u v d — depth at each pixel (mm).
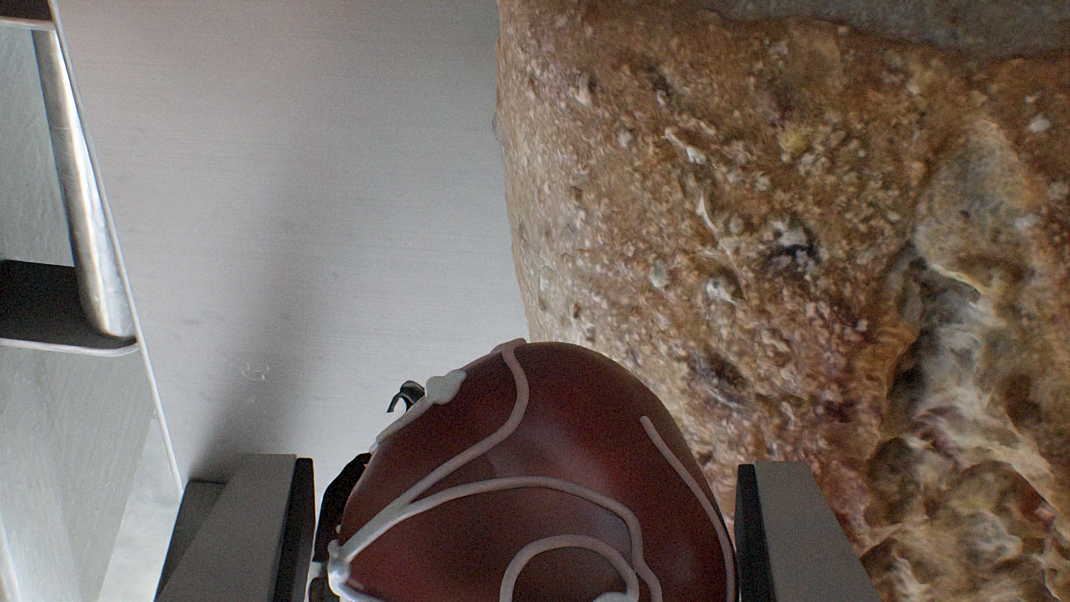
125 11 432
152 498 1849
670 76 339
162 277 487
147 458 1810
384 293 483
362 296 484
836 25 329
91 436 675
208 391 514
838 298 337
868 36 328
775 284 341
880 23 330
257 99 445
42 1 466
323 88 440
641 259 352
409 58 432
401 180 457
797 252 338
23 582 597
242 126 451
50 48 473
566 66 350
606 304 361
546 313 378
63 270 554
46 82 482
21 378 574
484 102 438
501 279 475
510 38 361
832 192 334
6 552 579
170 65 441
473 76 433
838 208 334
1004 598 364
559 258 366
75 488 663
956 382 340
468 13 422
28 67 571
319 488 537
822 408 346
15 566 587
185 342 503
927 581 359
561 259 366
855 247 334
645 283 354
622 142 346
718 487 365
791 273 339
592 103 348
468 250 470
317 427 520
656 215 347
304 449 526
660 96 340
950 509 352
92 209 507
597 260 358
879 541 355
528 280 383
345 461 528
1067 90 320
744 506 279
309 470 284
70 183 503
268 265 480
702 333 351
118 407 704
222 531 269
